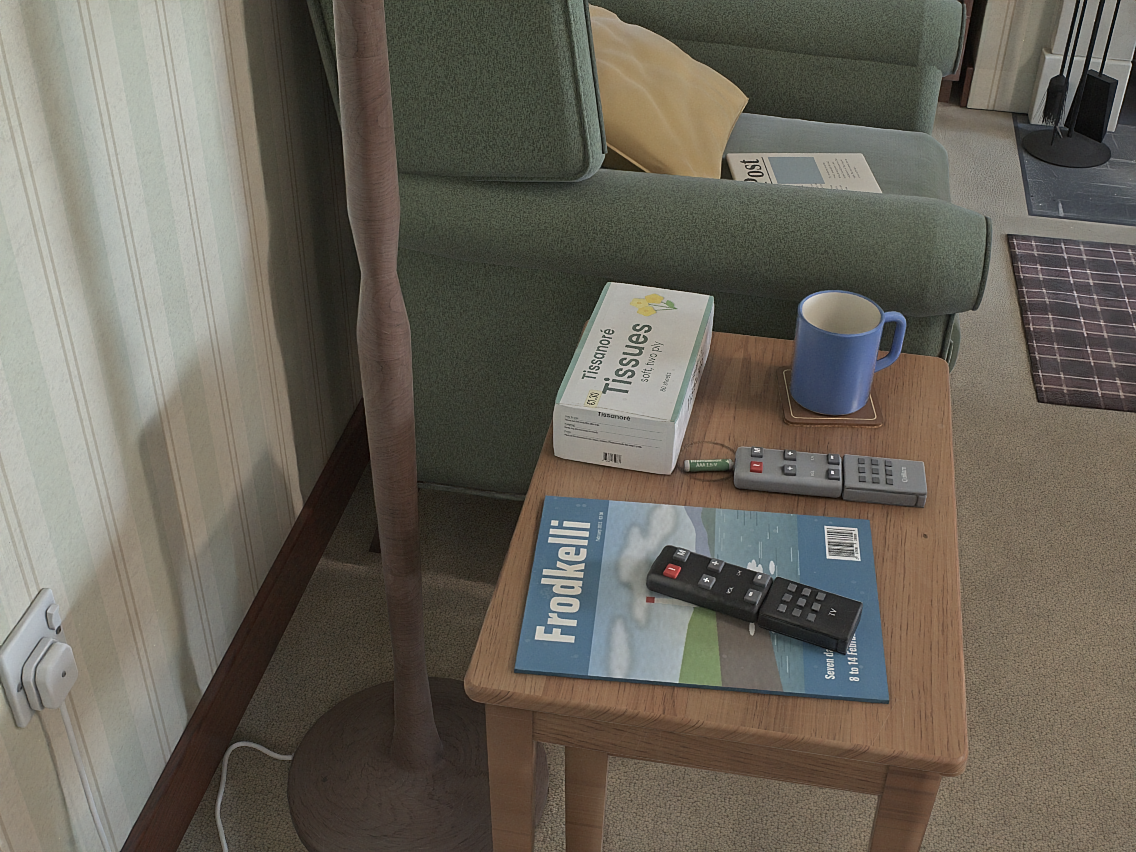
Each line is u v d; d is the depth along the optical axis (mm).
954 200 2781
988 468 2087
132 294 1288
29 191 1091
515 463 1702
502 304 1565
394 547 1358
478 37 1389
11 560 1133
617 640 1091
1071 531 1973
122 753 1387
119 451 1301
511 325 1579
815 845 1540
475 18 1378
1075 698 1719
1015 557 1927
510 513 1987
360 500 2005
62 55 1114
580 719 1071
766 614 1092
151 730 1451
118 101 1215
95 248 1208
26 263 1100
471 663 1075
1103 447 2133
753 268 1457
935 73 1970
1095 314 2433
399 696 1494
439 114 1449
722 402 1356
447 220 1498
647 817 1567
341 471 1944
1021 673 1752
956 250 1419
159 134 1301
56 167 1127
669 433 1234
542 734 1090
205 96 1390
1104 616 1836
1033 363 2307
